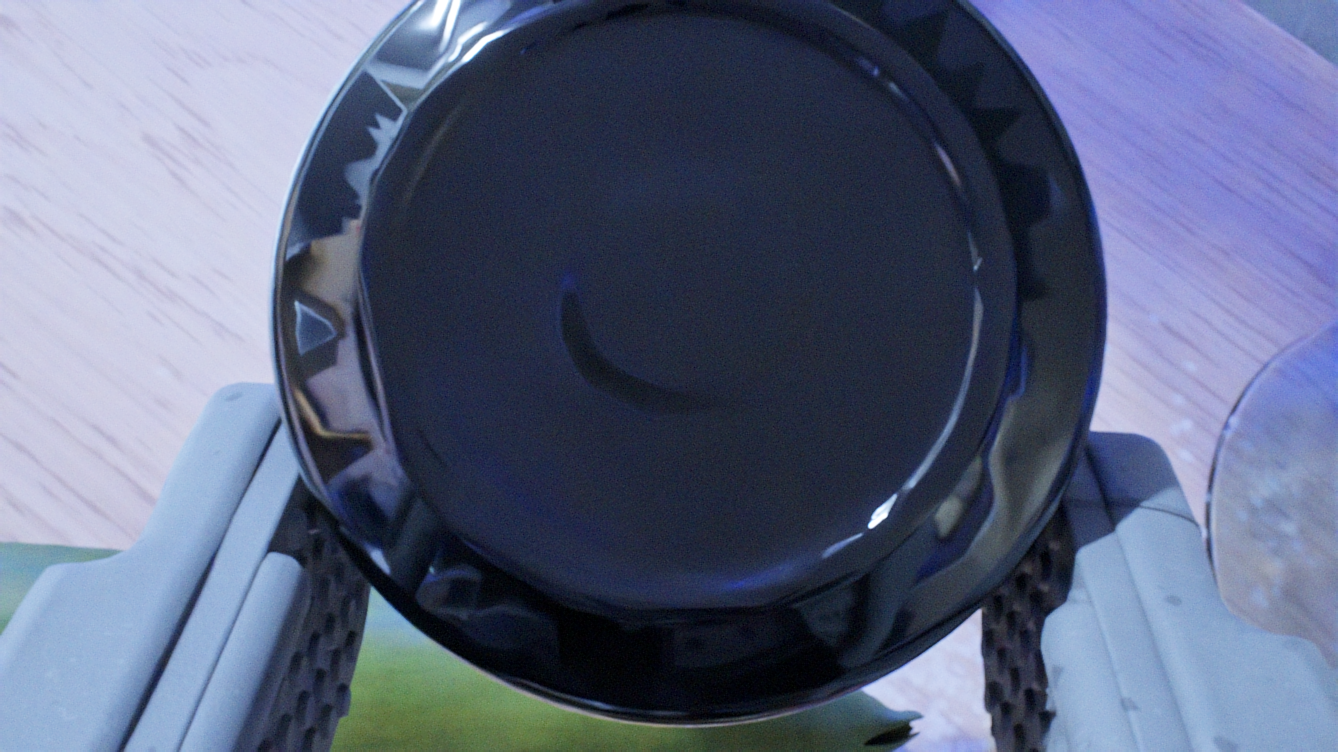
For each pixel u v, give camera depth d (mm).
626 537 91
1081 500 98
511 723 208
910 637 91
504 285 93
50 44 279
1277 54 328
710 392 92
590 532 91
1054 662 88
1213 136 315
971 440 90
